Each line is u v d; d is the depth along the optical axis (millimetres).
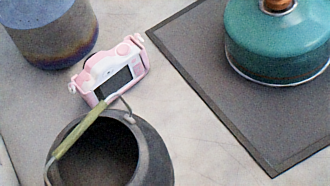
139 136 479
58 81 628
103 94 565
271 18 493
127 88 582
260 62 504
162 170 471
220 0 624
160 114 555
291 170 479
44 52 606
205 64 574
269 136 501
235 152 504
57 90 620
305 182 469
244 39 502
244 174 489
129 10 664
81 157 552
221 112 531
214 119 532
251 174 487
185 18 623
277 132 501
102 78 546
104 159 542
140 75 585
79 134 430
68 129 508
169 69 587
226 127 523
